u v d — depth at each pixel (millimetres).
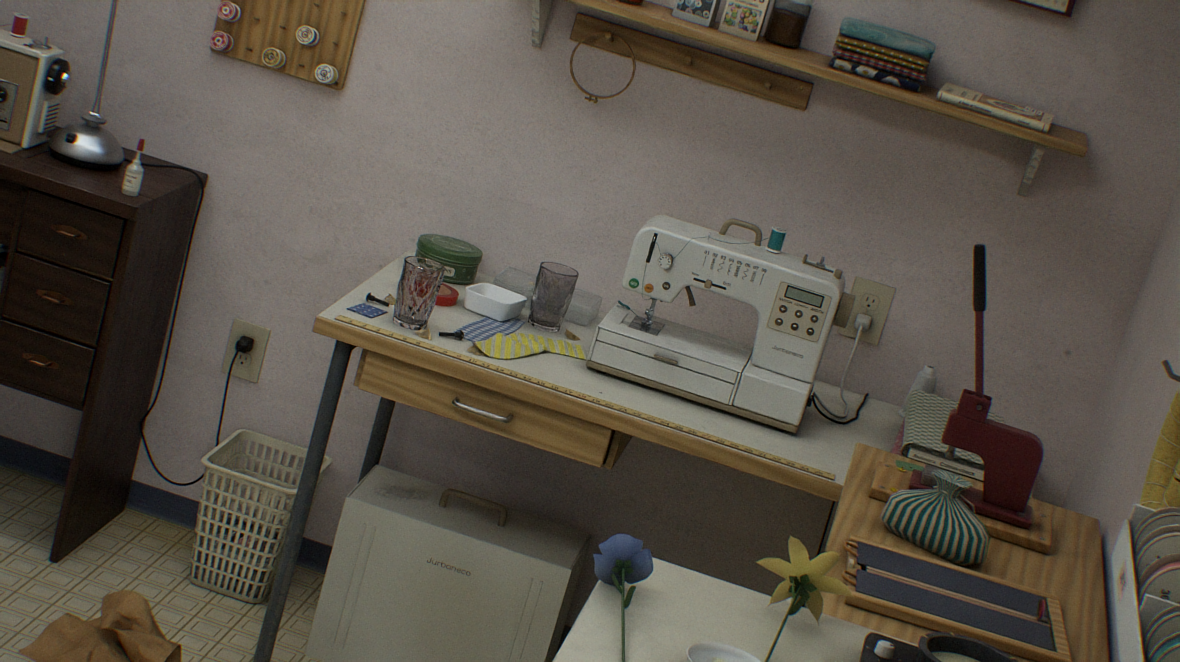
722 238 4309
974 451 3626
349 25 4660
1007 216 4517
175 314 4817
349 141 4733
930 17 4458
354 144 4733
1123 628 2211
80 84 4815
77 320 4510
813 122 4546
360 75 4697
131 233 4455
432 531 4450
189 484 4895
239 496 4643
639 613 2812
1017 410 4601
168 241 4685
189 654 4427
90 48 4792
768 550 4765
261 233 4815
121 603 4314
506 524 4554
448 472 4858
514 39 4621
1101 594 3475
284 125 4752
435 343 4181
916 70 4340
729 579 4795
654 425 4072
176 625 4531
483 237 4727
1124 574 2319
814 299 4219
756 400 4227
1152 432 3643
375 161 4733
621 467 4784
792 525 4743
